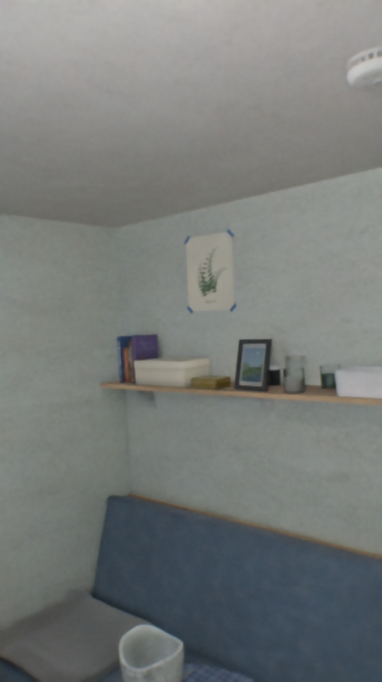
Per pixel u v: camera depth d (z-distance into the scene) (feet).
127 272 9.461
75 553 8.790
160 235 8.881
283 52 3.468
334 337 6.982
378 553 6.783
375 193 6.501
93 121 4.480
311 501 7.366
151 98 4.081
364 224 6.618
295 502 7.534
